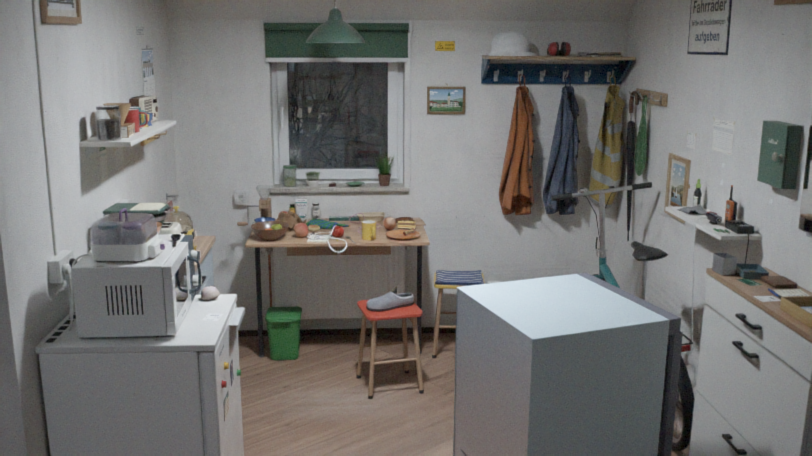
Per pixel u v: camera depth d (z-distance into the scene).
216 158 4.876
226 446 2.904
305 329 5.155
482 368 2.994
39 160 2.714
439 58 4.829
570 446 2.761
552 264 5.173
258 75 4.780
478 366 3.026
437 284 4.714
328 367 4.659
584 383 2.722
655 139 4.454
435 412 4.100
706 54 3.780
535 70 4.863
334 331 5.165
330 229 4.711
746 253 3.293
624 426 2.826
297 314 4.739
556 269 5.183
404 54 4.791
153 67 4.310
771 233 3.218
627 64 4.747
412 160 4.959
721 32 3.616
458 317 3.168
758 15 3.291
